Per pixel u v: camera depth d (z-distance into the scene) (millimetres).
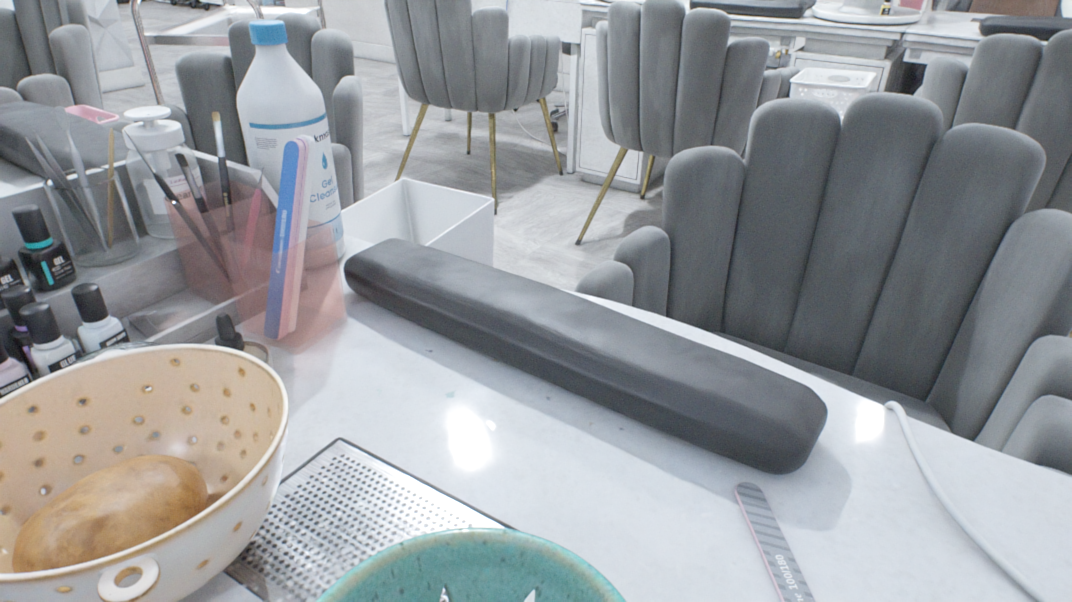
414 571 326
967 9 2654
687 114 2068
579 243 2528
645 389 507
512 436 516
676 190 1064
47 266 576
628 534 438
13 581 298
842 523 449
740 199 1112
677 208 1076
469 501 460
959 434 973
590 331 553
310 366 590
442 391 562
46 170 577
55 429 425
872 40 2244
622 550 427
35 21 2135
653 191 3011
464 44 2474
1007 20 2007
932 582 412
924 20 2325
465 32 2448
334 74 1517
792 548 431
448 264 655
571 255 2460
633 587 405
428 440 511
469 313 592
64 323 593
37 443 417
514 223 2696
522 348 560
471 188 3014
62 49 1893
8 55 2197
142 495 371
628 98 2150
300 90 659
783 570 412
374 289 651
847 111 1009
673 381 501
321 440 510
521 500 461
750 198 1098
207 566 353
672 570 415
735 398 483
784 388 495
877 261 1041
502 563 332
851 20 2234
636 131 2207
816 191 1059
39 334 518
